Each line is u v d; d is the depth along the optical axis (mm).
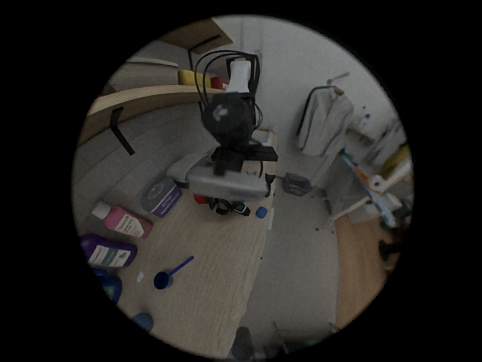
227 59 120
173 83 134
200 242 245
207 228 278
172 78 121
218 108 78
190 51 160
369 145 481
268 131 1018
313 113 545
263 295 572
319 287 516
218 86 278
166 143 331
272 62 434
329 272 595
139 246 199
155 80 90
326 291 459
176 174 333
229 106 77
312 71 370
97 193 98
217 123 81
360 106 345
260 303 516
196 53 189
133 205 234
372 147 419
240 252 229
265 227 279
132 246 174
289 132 990
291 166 1379
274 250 895
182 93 157
